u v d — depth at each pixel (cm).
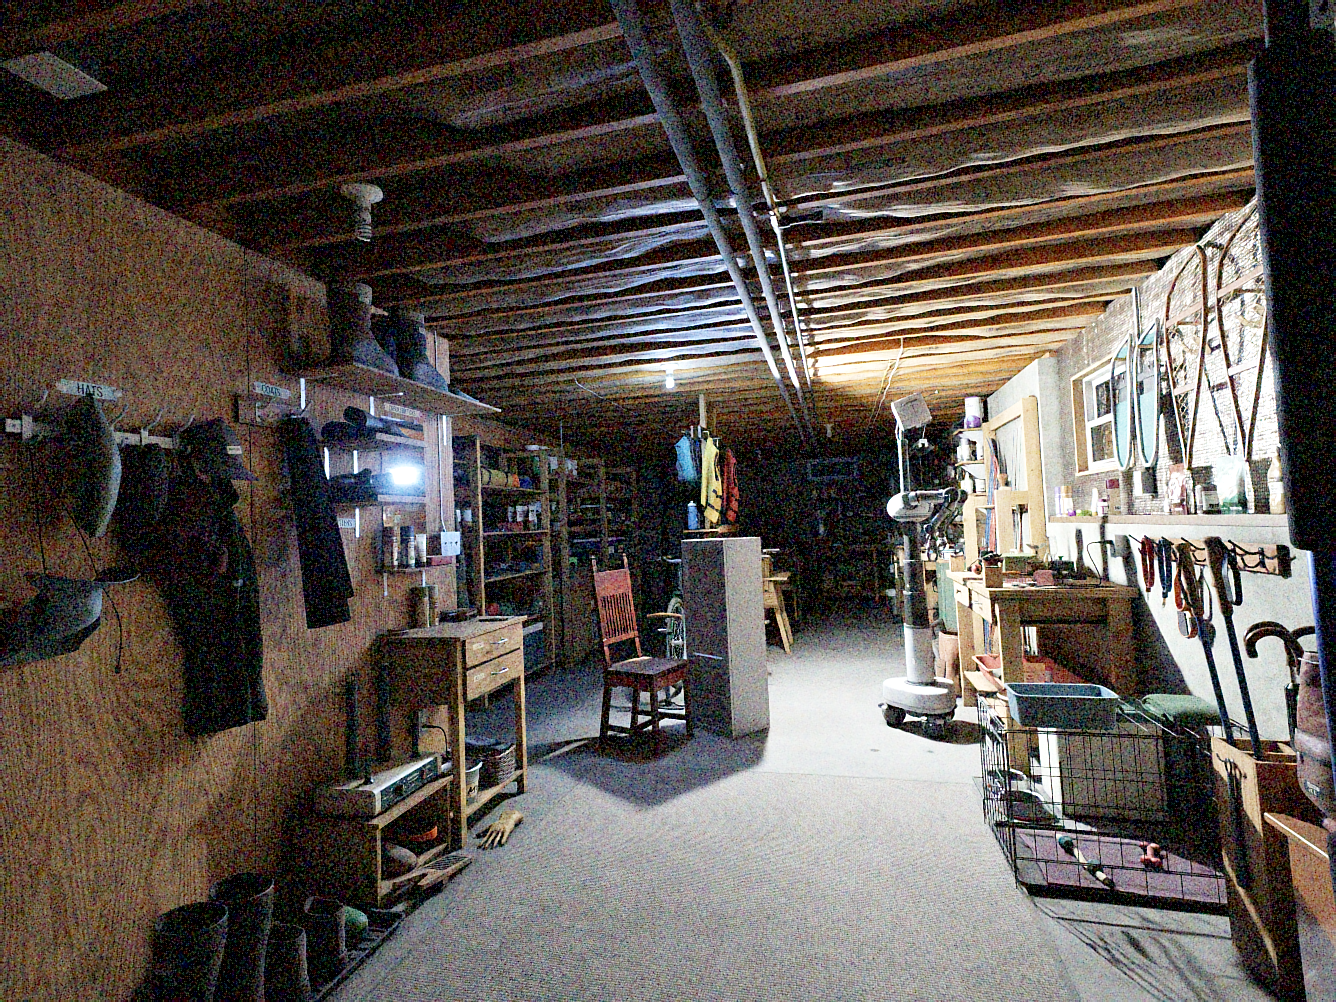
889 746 366.9
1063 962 189.4
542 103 163.5
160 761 194.0
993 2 145.3
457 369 419.7
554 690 528.2
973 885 227.4
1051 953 192.3
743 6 139.7
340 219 225.4
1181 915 209.6
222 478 200.0
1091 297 331.2
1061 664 424.5
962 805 288.8
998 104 174.6
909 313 342.1
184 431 205.7
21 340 167.2
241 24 151.2
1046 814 274.9
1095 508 366.2
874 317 345.4
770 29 147.1
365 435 259.9
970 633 436.9
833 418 686.5
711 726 404.4
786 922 210.5
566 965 194.9
